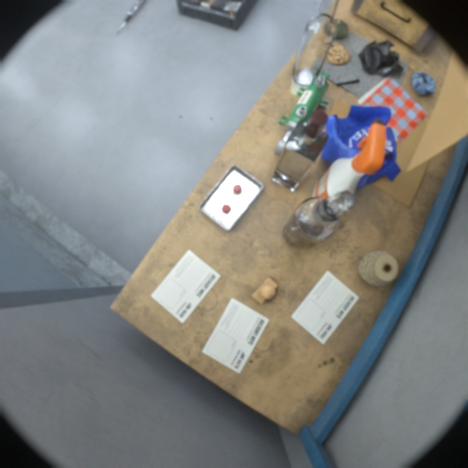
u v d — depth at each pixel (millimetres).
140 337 782
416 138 689
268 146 682
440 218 581
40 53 1767
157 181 1588
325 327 609
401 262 635
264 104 702
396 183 667
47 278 1008
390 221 651
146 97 1682
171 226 649
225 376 594
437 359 405
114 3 1840
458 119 329
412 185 667
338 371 595
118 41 1765
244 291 624
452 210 607
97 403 410
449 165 677
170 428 469
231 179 665
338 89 711
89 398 409
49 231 1537
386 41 657
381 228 648
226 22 1726
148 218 1552
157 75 1710
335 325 609
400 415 401
